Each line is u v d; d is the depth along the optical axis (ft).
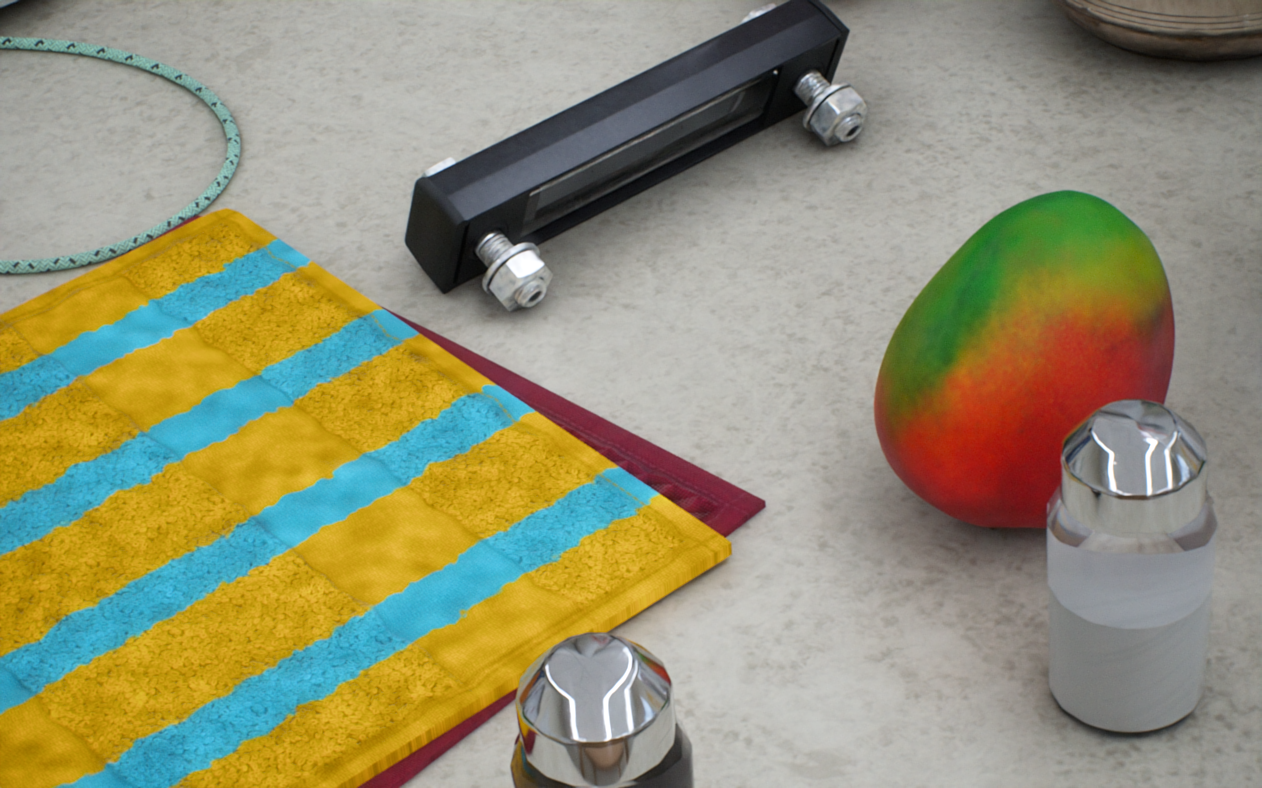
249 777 2.343
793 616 2.476
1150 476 2.183
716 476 2.622
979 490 2.434
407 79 3.239
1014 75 3.142
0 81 3.308
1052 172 2.985
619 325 2.833
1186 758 2.304
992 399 2.397
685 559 2.514
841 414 2.693
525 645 2.442
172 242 2.976
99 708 2.423
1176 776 2.290
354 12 3.369
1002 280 2.400
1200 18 3.052
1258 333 2.740
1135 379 2.425
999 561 2.511
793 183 3.008
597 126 2.908
